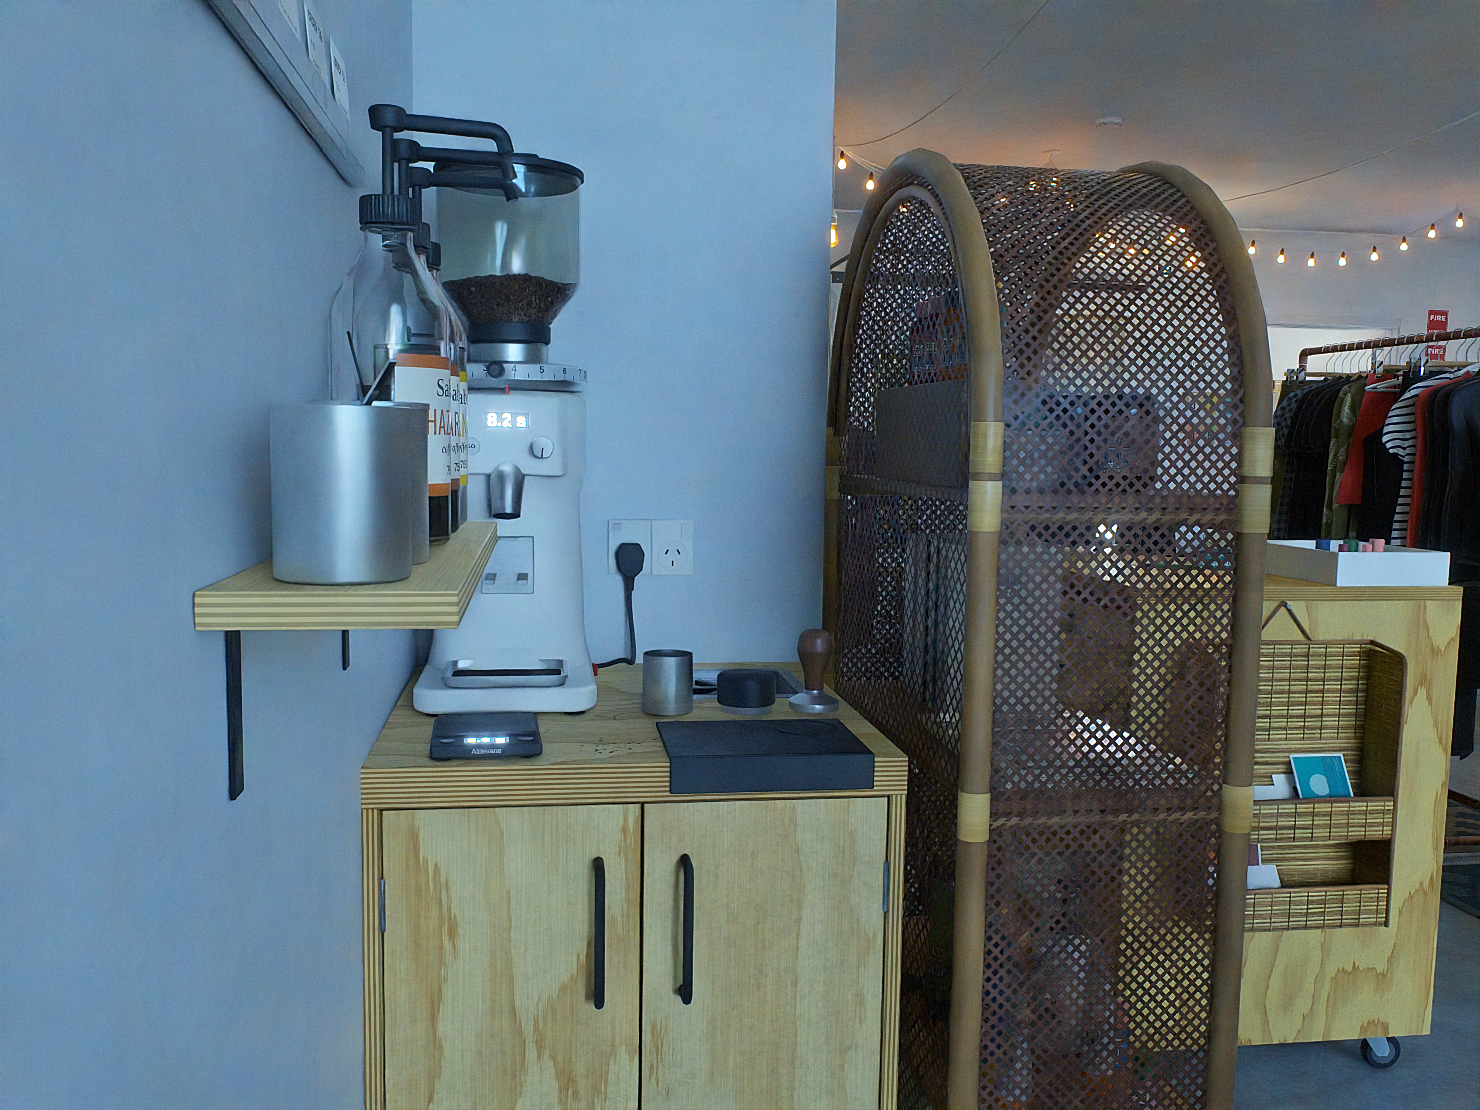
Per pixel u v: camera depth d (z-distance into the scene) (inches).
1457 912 130.10
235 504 26.97
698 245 65.90
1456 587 90.86
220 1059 25.79
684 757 46.87
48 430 16.79
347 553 24.72
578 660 59.07
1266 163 243.71
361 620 24.09
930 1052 53.36
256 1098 29.03
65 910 17.42
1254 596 48.28
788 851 48.12
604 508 66.54
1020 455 48.83
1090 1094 53.78
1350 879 91.67
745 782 47.28
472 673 56.43
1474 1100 92.39
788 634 68.73
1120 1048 50.02
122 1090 19.79
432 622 24.29
